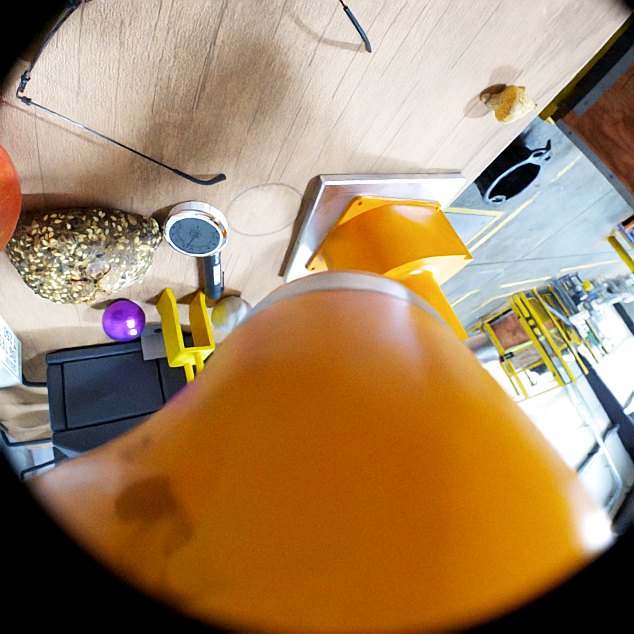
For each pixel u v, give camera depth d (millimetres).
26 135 165
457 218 2659
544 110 1514
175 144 215
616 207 4275
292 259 383
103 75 160
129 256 245
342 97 234
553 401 11040
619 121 1279
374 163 308
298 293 81
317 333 50
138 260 255
